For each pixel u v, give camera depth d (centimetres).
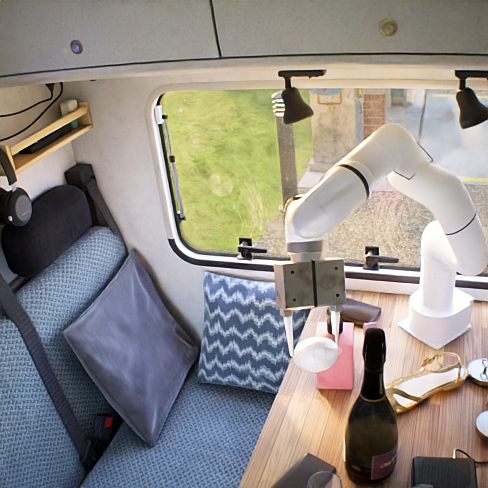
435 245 119.3
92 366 139.3
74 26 106.9
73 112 145.0
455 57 89.1
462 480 89.5
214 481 134.8
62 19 106.9
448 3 83.9
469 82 116.6
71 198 146.3
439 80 118.8
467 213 103.4
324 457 104.7
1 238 132.9
